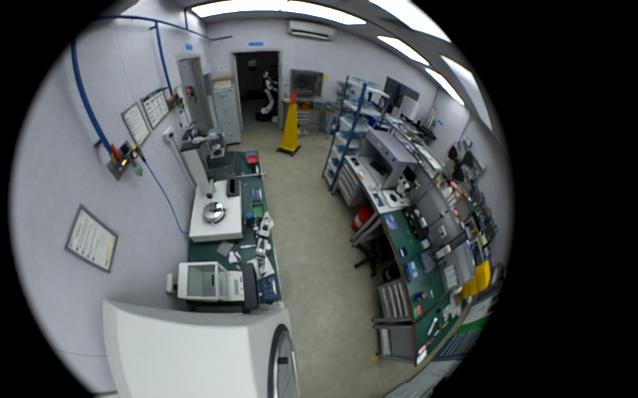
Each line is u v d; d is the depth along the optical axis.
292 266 1.840
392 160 1.212
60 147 0.162
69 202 0.233
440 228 0.890
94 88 0.229
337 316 1.421
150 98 0.672
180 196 1.190
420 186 1.192
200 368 0.143
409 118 2.634
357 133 1.866
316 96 3.046
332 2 0.473
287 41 1.920
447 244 0.734
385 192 1.441
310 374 1.006
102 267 0.346
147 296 0.575
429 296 0.729
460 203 1.495
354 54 1.975
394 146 1.282
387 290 1.149
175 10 0.425
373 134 1.416
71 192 0.243
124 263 0.486
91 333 0.159
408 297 0.816
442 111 2.080
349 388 0.743
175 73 0.929
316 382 0.917
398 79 2.193
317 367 1.055
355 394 0.637
